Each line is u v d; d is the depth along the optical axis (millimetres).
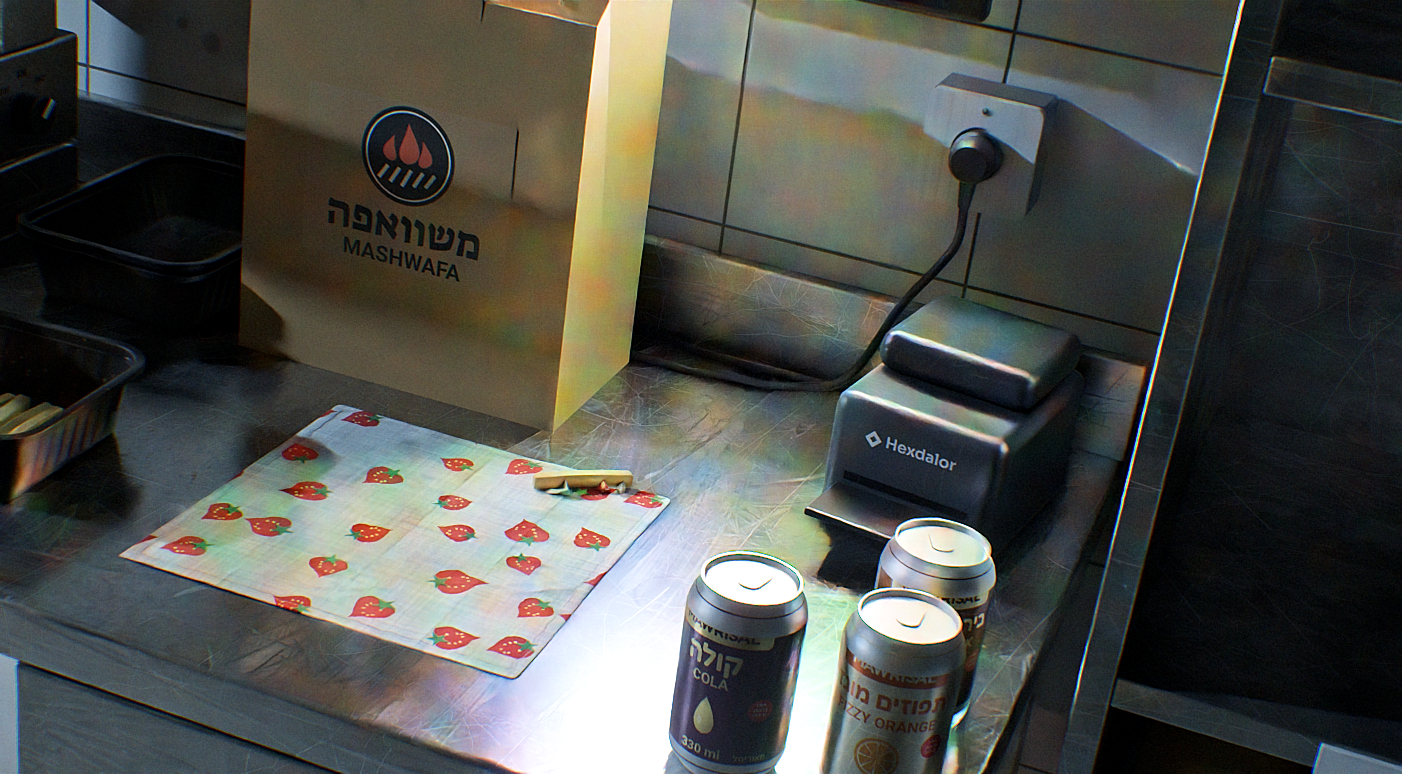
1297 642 1206
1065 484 1500
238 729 1152
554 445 1453
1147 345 1529
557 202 1403
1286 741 1120
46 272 1558
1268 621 1224
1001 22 1483
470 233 1435
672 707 1110
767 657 1067
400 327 1484
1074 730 1165
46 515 1275
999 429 1331
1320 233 1442
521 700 1155
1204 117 1454
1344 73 985
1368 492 1410
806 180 1581
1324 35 1049
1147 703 1142
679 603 1275
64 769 1219
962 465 1326
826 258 1598
